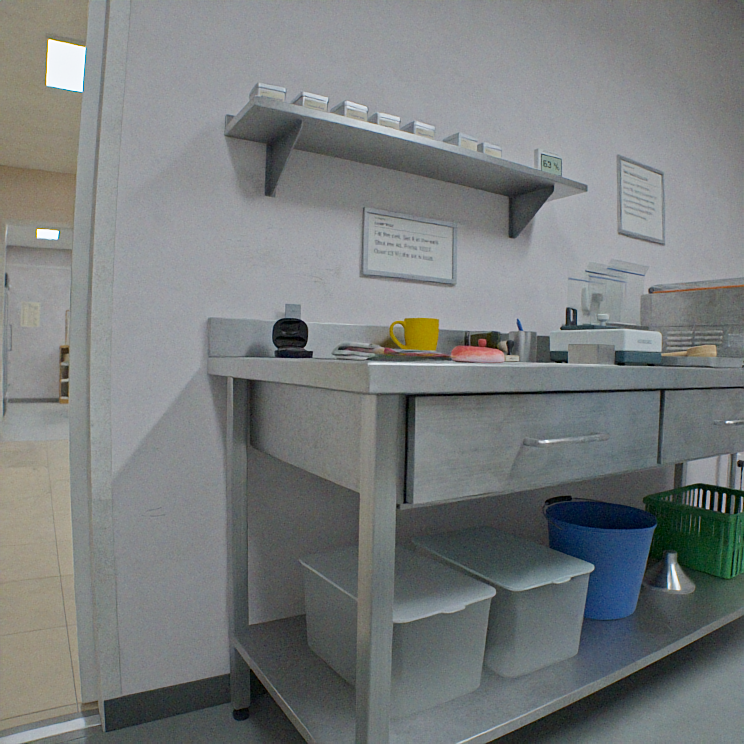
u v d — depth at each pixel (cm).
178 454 125.9
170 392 124.6
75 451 124.6
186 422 126.6
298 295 139.5
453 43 161.6
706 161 236.0
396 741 88.4
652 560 174.6
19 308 897.5
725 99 244.8
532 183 158.9
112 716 118.2
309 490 142.7
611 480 205.2
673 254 222.5
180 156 123.4
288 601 140.6
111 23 113.7
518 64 175.4
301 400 100.9
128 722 120.0
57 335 930.4
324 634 126.5
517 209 172.3
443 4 159.4
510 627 130.6
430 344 142.8
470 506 169.9
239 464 124.0
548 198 161.8
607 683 107.9
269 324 133.9
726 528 157.6
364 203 148.0
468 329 167.1
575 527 133.3
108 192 115.6
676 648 121.1
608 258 200.1
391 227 151.7
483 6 167.3
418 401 74.4
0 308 502.8
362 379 69.5
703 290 172.3
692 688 138.2
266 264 135.0
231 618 125.1
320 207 141.6
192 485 127.6
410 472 75.1
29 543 238.2
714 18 239.1
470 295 167.1
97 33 122.6
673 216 222.2
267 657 115.0
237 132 126.0
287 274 137.8
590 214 194.5
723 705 130.5
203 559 129.3
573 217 189.8
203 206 126.7
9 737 113.4
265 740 118.7
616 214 202.2
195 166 125.3
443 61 159.9
